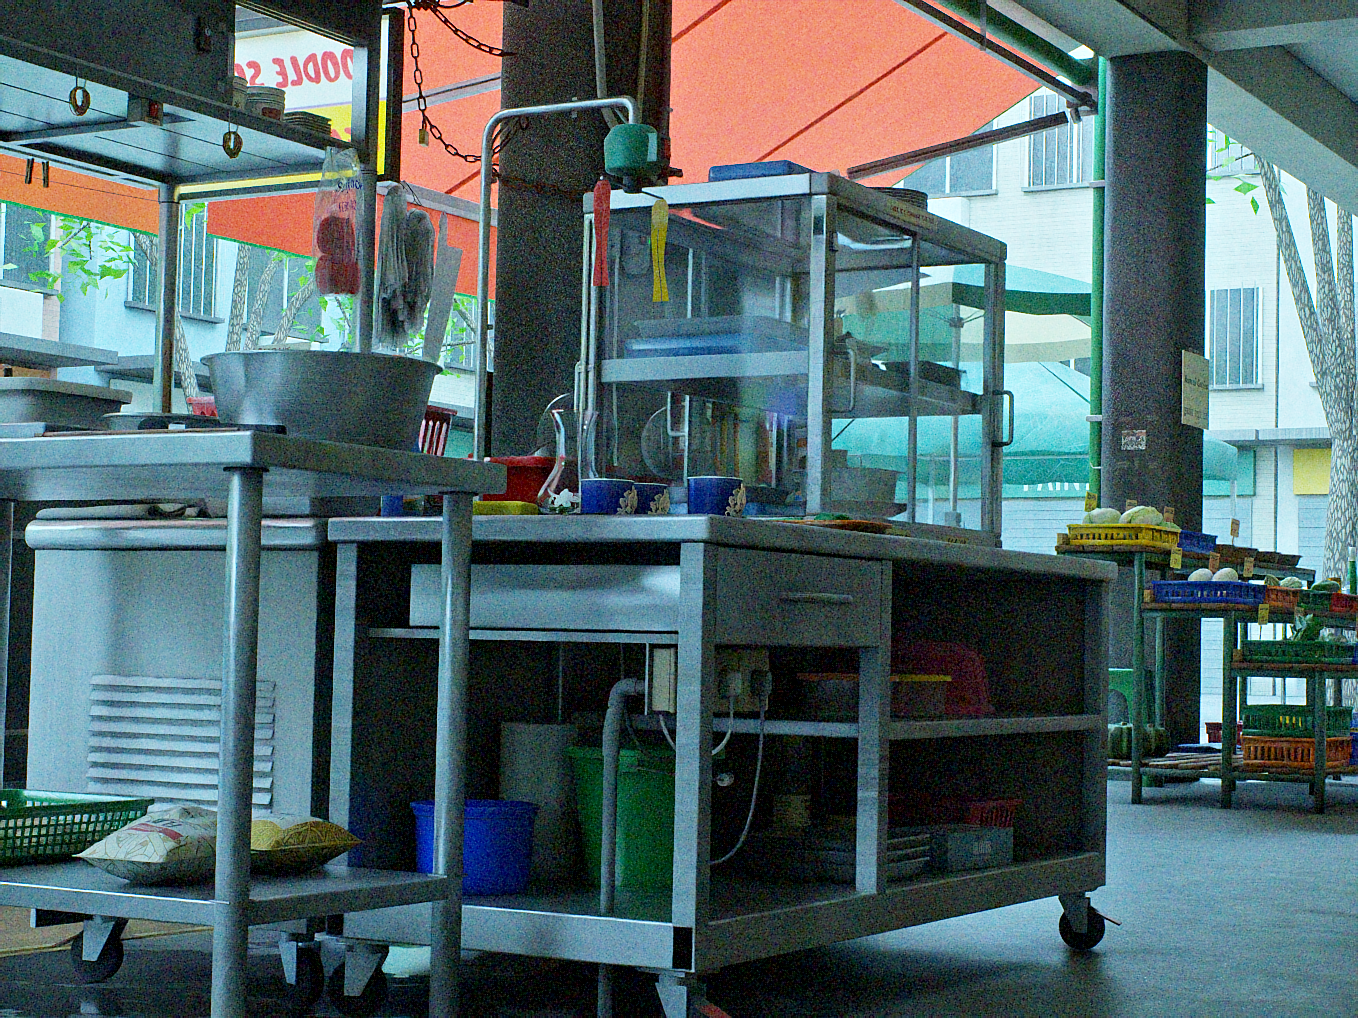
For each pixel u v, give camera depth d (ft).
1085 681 14.024
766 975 12.534
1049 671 14.218
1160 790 30.599
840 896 11.136
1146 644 32.690
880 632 11.423
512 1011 11.120
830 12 29.036
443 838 9.952
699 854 9.909
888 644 11.487
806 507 11.990
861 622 11.236
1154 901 16.759
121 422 10.375
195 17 17.887
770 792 14.397
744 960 10.235
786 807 12.992
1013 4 31.493
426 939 10.535
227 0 18.312
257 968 12.361
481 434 11.815
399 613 11.246
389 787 11.170
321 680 10.975
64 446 9.184
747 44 28.924
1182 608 27.549
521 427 20.263
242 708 8.822
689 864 9.907
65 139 19.249
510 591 10.578
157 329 20.693
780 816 13.006
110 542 11.553
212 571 11.268
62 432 9.346
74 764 11.625
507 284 20.420
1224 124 37.539
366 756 11.022
